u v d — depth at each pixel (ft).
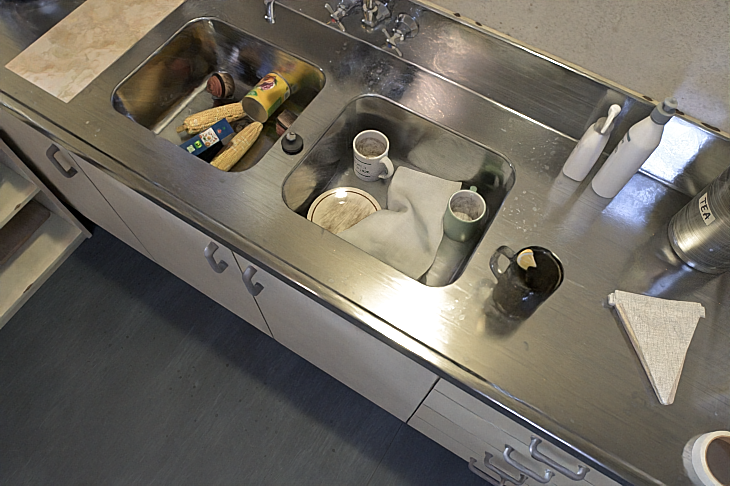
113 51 3.823
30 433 5.349
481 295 3.008
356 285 3.023
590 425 2.689
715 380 2.803
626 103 3.089
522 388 2.772
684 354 2.805
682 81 2.825
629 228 3.227
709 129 2.934
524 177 3.384
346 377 4.888
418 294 3.004
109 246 6.348
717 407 2.737
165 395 5.562
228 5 4.074
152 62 3.861
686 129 2.997
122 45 3.852
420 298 2.993
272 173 3.361
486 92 3.644
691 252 3.027
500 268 3.087
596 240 3.184
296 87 4.139
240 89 4.422
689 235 2.992
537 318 2.951
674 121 3.000
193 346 5.810
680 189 3.358
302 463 5.284
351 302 2.961
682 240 3.058
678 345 2.828
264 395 5.584
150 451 5.303
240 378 5.661
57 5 4.058
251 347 5.818
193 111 4.309
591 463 2.645
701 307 2.930
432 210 3.909
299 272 3.035
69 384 5.589
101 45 3.850
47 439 5.327
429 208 3.917
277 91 4.091
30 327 5.866
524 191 3.335
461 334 2.901
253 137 4.082
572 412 2.718
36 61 3.770
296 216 3.221
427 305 2.975
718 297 3.026
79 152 3.422
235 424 5.443
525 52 3.203
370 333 2.979
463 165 3.762
